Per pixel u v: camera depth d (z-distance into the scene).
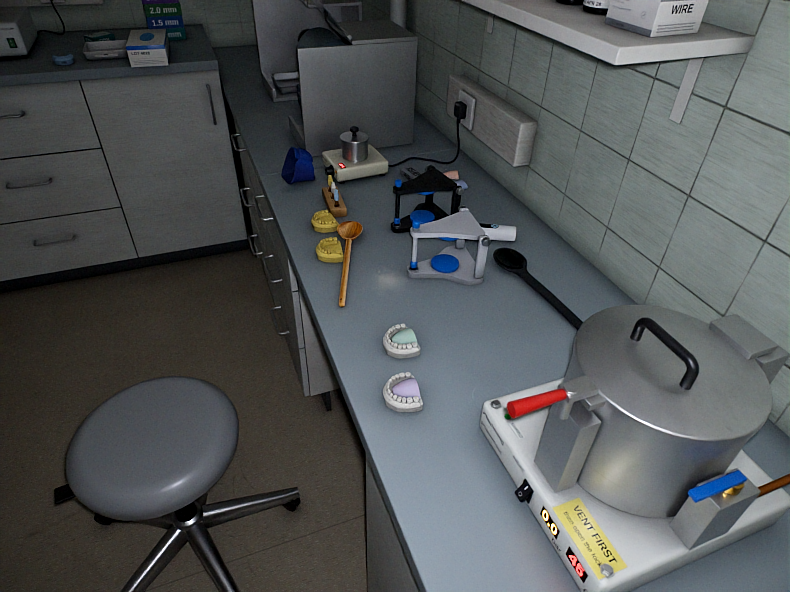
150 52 1.855
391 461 0.764
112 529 1.485
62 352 2.012
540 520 0.686
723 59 0.793
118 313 2.194
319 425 1.781
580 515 0.644
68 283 2.340
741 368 0.610
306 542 1.471
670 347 0.582
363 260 1.156
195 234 2.366
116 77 1.881
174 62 1.926
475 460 0.770
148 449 1.106
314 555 1.444
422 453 0.776
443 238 1.057
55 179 2.024
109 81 1.897
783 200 0.753
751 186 0.792
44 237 2.136
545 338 0.977
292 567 1.417
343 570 1.415
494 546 0.672
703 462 0.569
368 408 0.838
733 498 0.569
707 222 0.875
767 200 0.774
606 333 0.650
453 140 1.671
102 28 2.272
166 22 2.120
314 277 1.103
